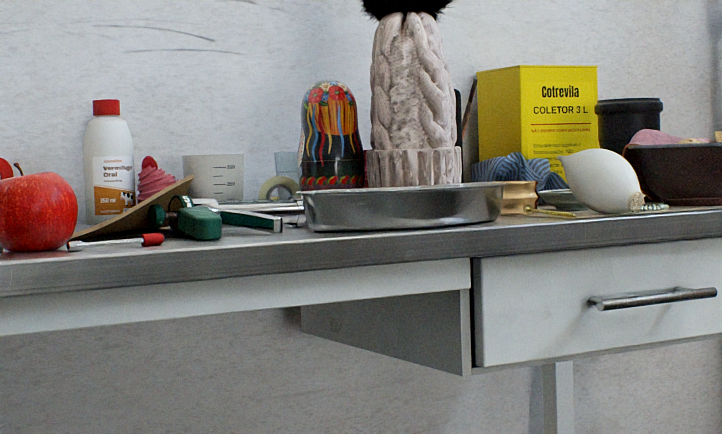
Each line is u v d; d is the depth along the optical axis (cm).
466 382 177.5
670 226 126.2
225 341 157.4
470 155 176.5
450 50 174.1
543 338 121.1
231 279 103.2
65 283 93.5
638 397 195.1
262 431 160.6
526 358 120.1
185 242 106.1
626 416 193.9
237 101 157.2
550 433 177.0
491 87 168.4
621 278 126.2
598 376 190.6
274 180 140.9
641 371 195.2
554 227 118.2
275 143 160.2
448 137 130.7
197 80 154.2
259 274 102.0
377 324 134.2
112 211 136.9
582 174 125.6
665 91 195.9
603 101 152.2
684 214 127.2
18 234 98.4
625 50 191.2
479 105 171.7
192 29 153.7
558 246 118.6
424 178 126.9
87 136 137.3
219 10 155.5
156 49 151.3
